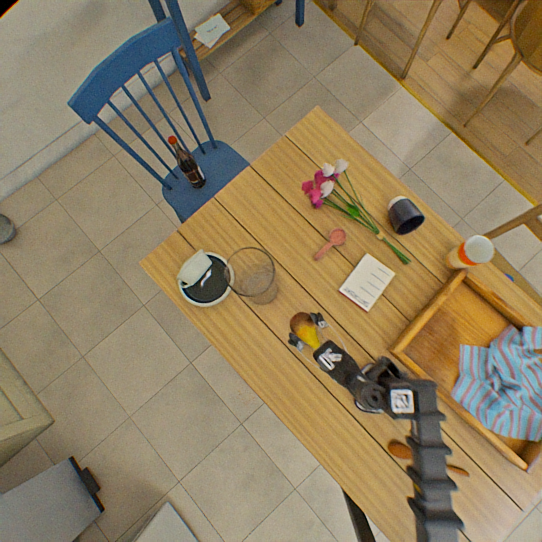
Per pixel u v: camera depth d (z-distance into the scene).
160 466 1.409
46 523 1.143
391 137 1.655
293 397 0.730
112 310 1.525
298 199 0.808
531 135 1.646
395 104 1.685
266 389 0.734
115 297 1.535
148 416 1.444
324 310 0.763
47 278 1.554
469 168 1.621
